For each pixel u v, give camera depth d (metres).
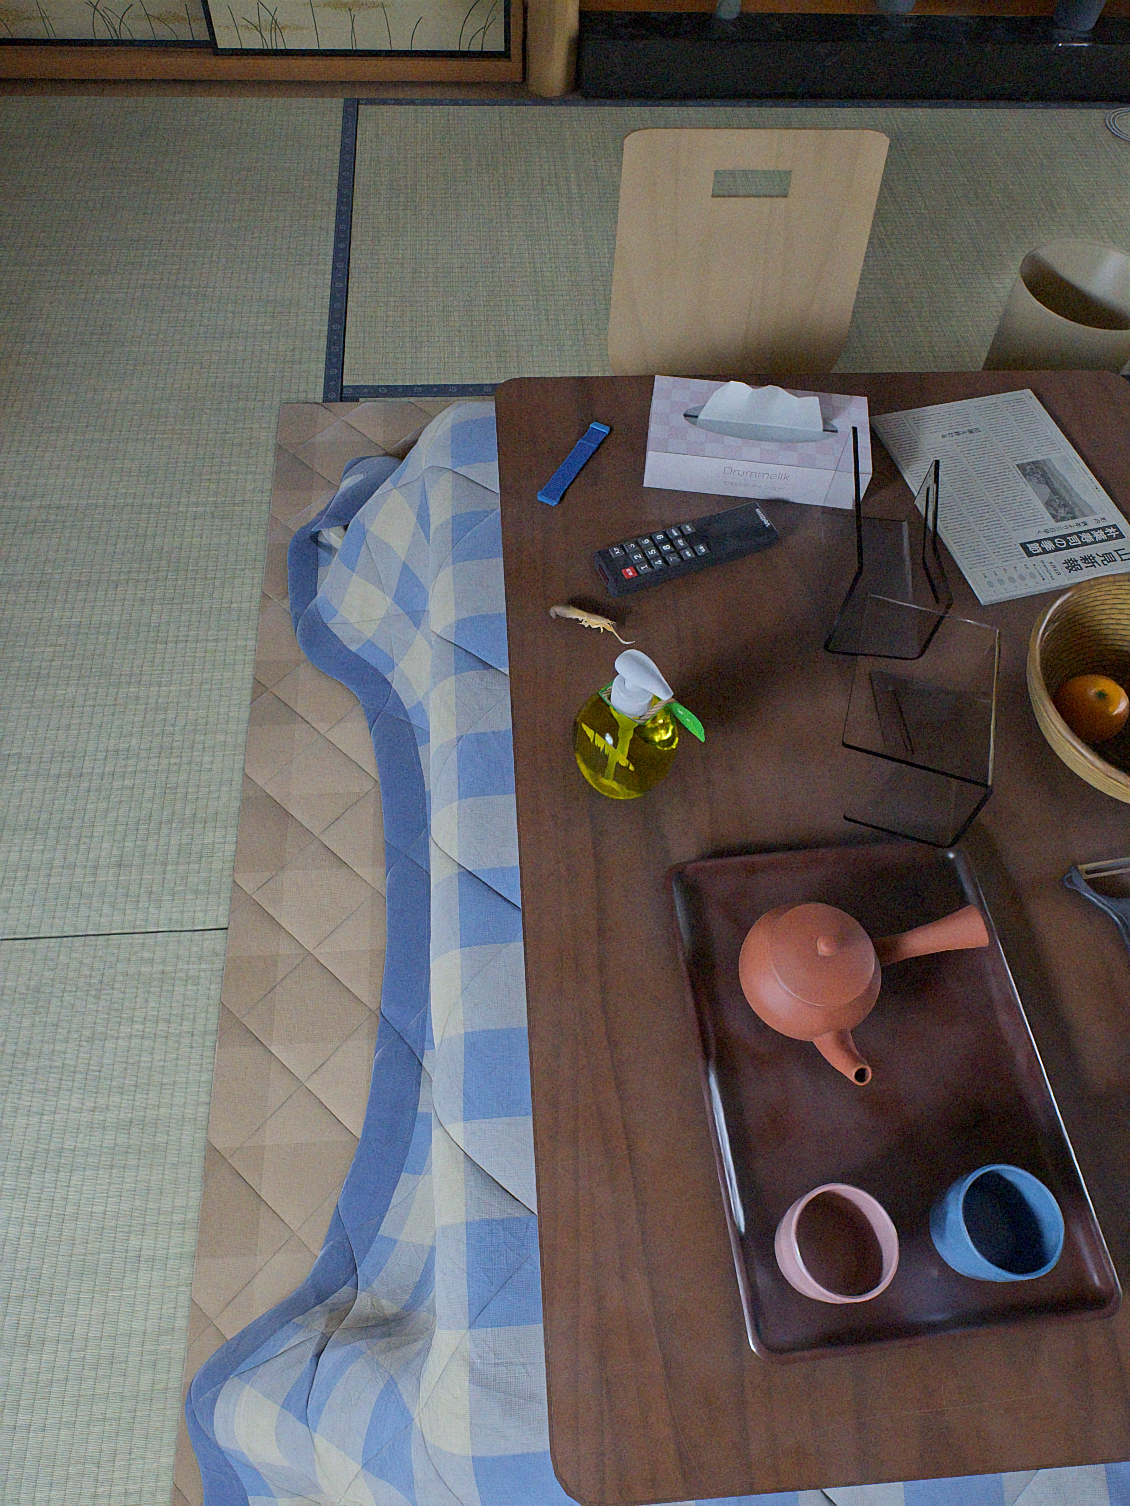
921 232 2.054
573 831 0.873
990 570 1.033
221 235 1.958
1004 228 2.073
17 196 1.994
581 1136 0.748
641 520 1.057
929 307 1.933
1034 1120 0.759
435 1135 0.808
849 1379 0.677
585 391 1.153
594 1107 0.758
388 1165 1.099
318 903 1.271
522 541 1.036
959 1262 0.669
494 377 1.785
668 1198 0.729
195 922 1.261
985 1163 0.743
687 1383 0.672
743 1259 0.692
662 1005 0.800
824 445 1.052
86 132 2.114
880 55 2.221
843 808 0.895
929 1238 0.716
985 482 1.096
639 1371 0.674
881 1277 0.641
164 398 1.726
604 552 1.005
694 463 1.047
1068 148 2.234
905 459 1.108
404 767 1.350
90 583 1.521
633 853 0.865
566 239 1.995
